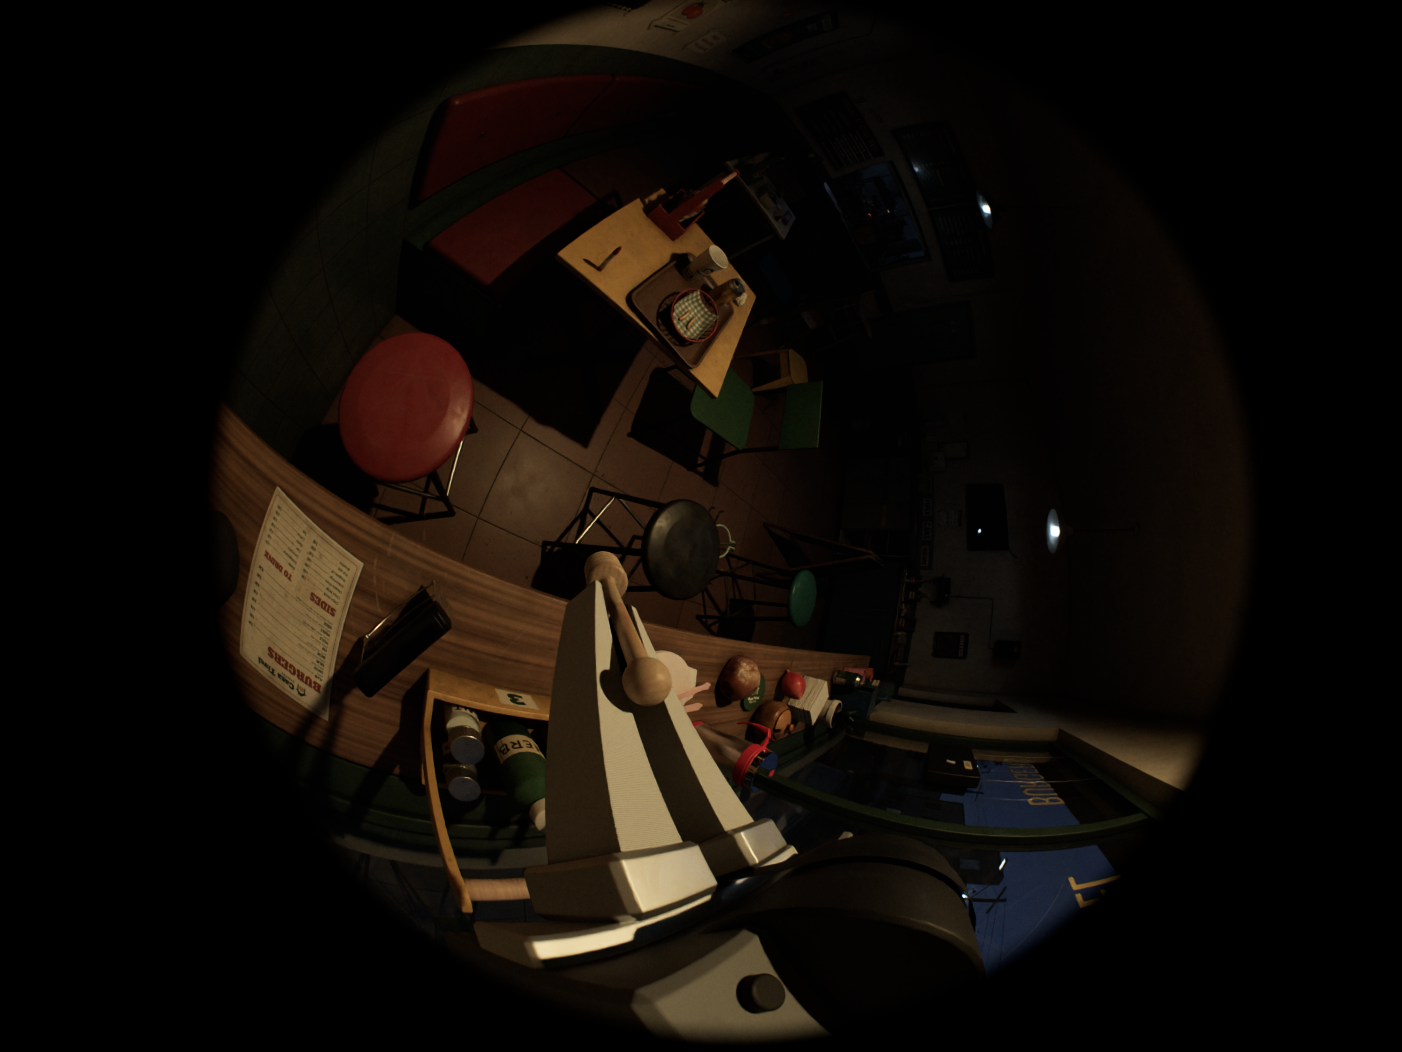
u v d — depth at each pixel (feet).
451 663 0.749
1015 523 8.829
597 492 4.178
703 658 1.821
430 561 0.738
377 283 1.013
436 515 2.587
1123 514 3.457
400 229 0.773
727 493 6.881
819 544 8.252
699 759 0.222
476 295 1.835
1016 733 2.891
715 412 4.377
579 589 4.155
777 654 2.537
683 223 2.459
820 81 2.370
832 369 12.928
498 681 0.888
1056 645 6.188
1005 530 8.805
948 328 9.963
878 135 3.802
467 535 2.911
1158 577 1.914
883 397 13.944
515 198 1.615
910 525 10.126
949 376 12.295
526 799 0.515
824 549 11.301
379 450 0.965
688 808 0.178
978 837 0.915
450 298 1.813
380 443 0.964
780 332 9.119
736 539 7.114
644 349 5.044
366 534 0.537
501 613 0.944
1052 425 7.901
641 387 5.042
